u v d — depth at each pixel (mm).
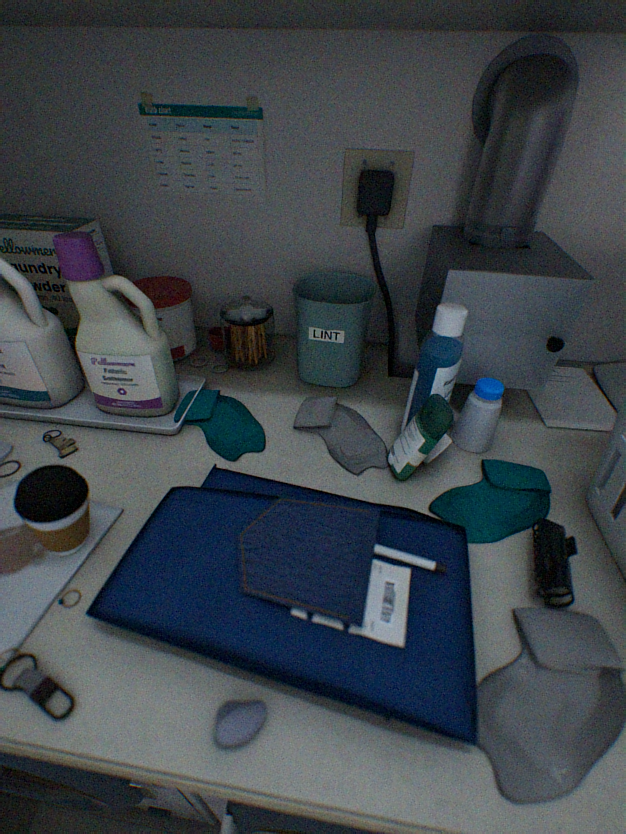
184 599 396
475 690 359
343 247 785
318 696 372
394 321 863
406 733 352
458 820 311
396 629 377
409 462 555
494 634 418
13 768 553
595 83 591
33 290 592
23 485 408
